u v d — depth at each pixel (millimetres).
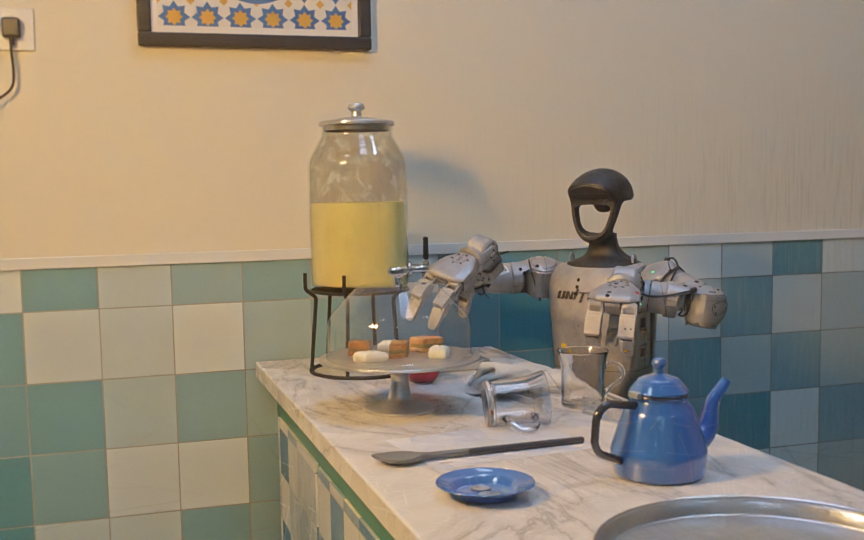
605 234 2057
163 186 2147
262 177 2205
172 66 2130
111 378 2151
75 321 2120
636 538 1057
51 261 2091
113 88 2100
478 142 2341
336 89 2235
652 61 2451
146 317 2161
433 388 1881
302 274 2250
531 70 2363
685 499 1125
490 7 2320
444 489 1188
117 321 2144
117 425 2163
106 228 2121
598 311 1727
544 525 1110
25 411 2107
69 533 2154
